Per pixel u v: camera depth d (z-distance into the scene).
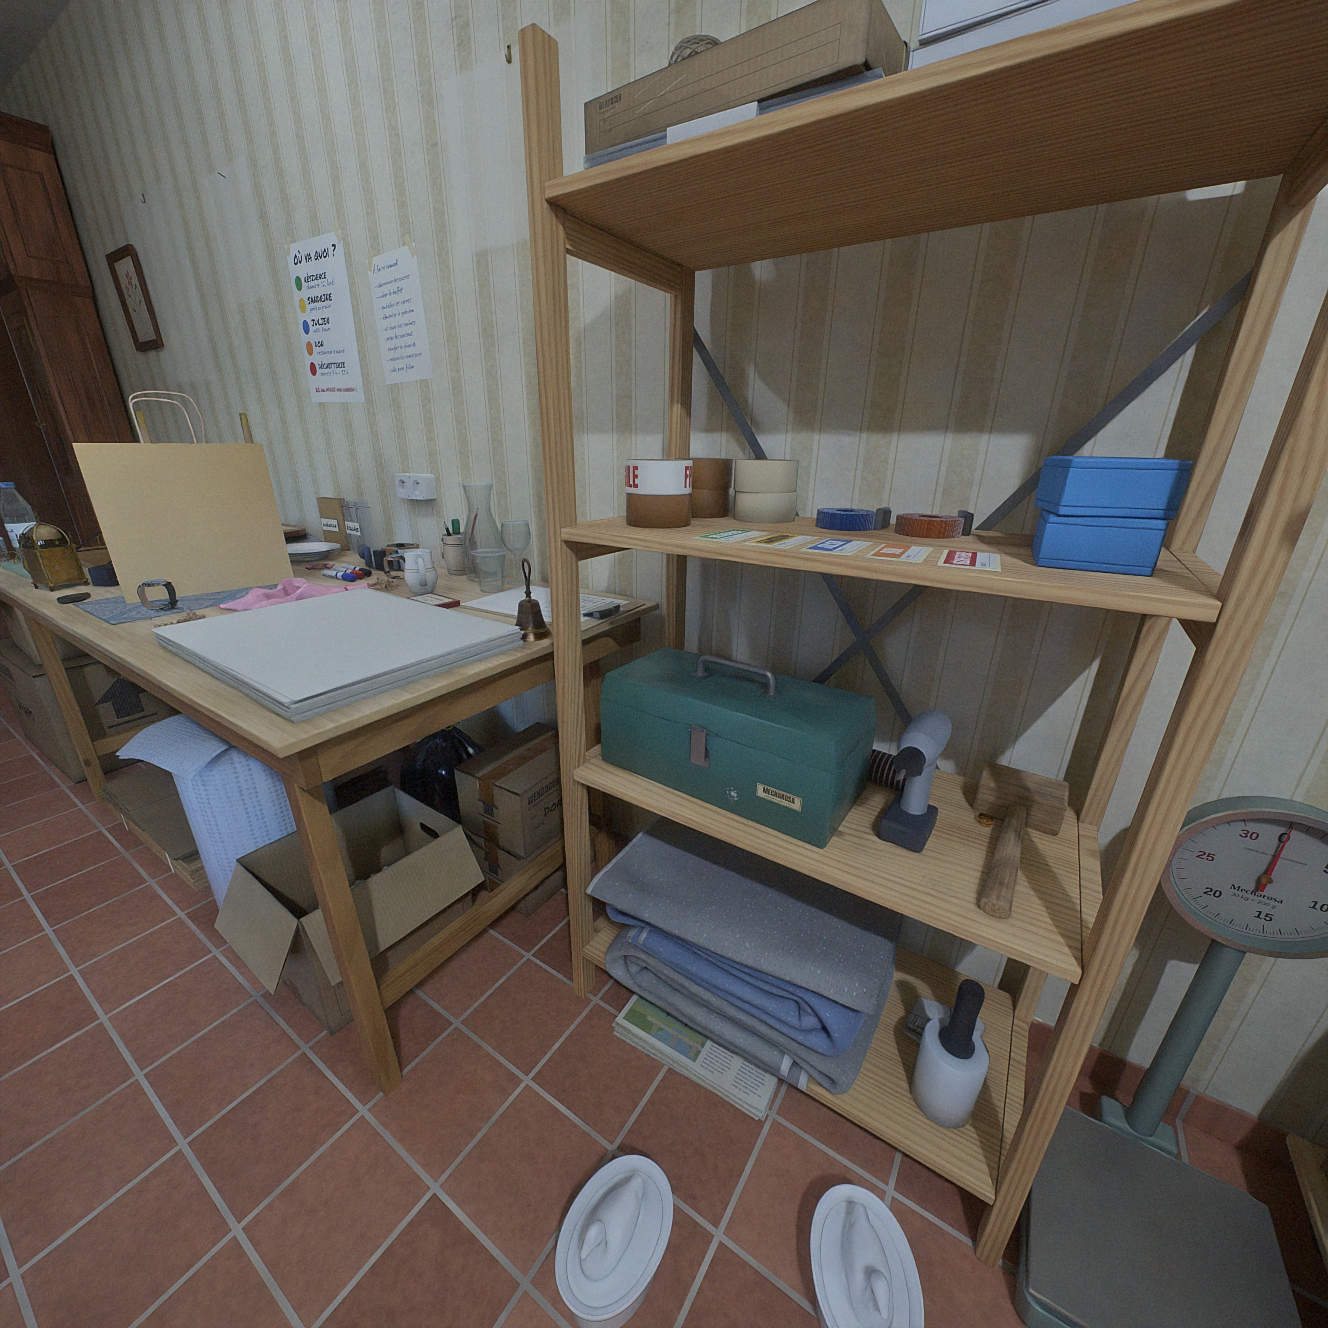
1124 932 0.590
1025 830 0.864
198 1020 1.158
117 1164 0.924
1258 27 0.404
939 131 0.547
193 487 1.234
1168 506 0.552
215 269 1.918
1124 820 0.920
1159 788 0.537
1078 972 0.630
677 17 0.934
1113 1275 0.754
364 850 1.404
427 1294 0.787
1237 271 0.684
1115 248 0.735
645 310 1.116
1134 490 0.556
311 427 1.877
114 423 2.604
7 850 1.629
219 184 1.765
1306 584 0.729
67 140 2.237
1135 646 0.789
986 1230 0.803
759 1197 0.894
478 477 1.512
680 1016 1.016
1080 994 0.633
